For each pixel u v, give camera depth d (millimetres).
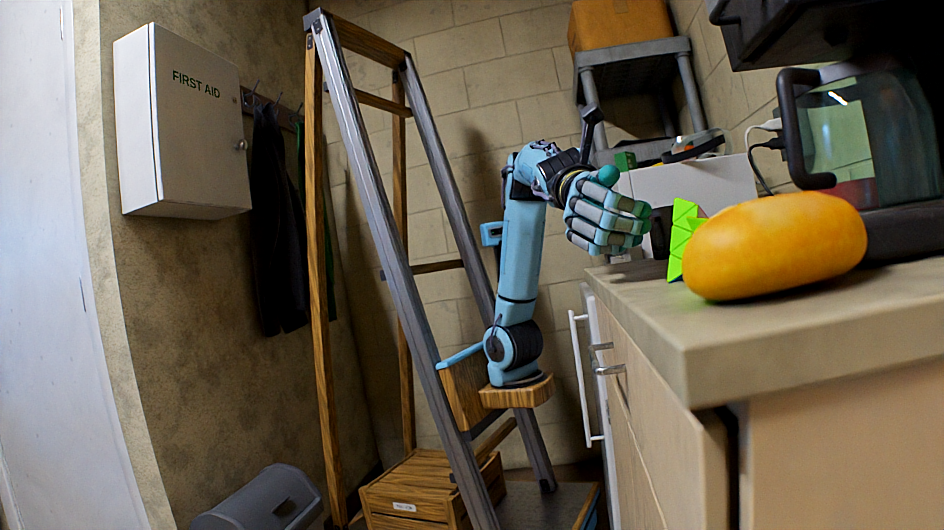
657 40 1441
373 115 2113
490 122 2017
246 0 1601
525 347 1162
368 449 2125
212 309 1289
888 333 172
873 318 173
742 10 370
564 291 2008
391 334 2167
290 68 1915
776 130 880
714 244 245
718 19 380
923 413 177
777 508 193
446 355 2125
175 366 1109
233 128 1261
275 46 1802
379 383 2195
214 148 1169
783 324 185
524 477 2001
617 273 695
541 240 1097
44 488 1115
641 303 336
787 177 992
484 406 1187
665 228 837
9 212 1063
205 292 1270
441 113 2054
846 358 176
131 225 1025
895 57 288
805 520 191
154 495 993
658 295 362
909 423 178
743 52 395
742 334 187
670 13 1556
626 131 1912
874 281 230
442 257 2097
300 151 1783
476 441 2127
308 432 1673
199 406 1167
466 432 1112
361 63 2107
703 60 1364
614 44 1531
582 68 1501
